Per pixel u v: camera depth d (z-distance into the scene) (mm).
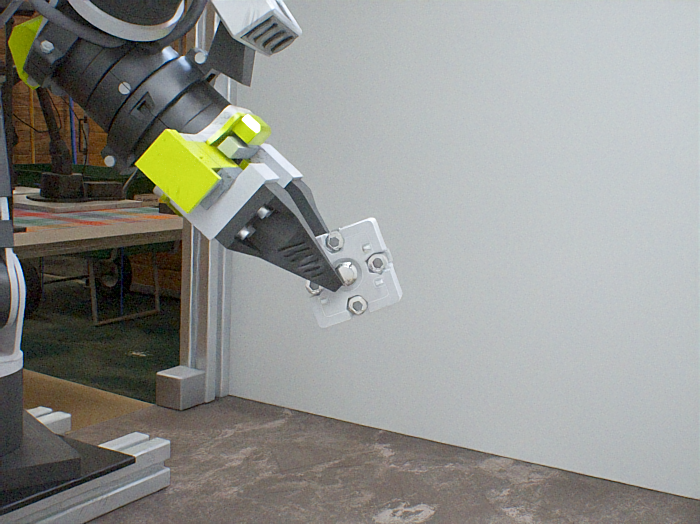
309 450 969
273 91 1068
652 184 878
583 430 932
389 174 1008
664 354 887
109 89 514
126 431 999
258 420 1053
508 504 857
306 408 1087
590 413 927
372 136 1013
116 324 5478
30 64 514
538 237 935
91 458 789
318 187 1052
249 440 990
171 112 513
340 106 1029
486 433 982
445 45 963
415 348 1012
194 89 521
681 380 881
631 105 880
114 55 514
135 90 514
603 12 884
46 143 7921
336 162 1038
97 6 489
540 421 952
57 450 760
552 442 948
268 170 508
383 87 1002
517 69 929
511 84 934
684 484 889
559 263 927
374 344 1036
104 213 3061
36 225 2714
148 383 4378
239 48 521
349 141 1027
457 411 996
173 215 3091
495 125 946
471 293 975
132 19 493
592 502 869
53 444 772
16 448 757
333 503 842
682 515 848
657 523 829
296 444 984
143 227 2910
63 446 769
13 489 719
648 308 890
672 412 888
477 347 978
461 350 987
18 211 3013
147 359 4777
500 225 953
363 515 820
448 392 999
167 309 5929
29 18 7644
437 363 1002
